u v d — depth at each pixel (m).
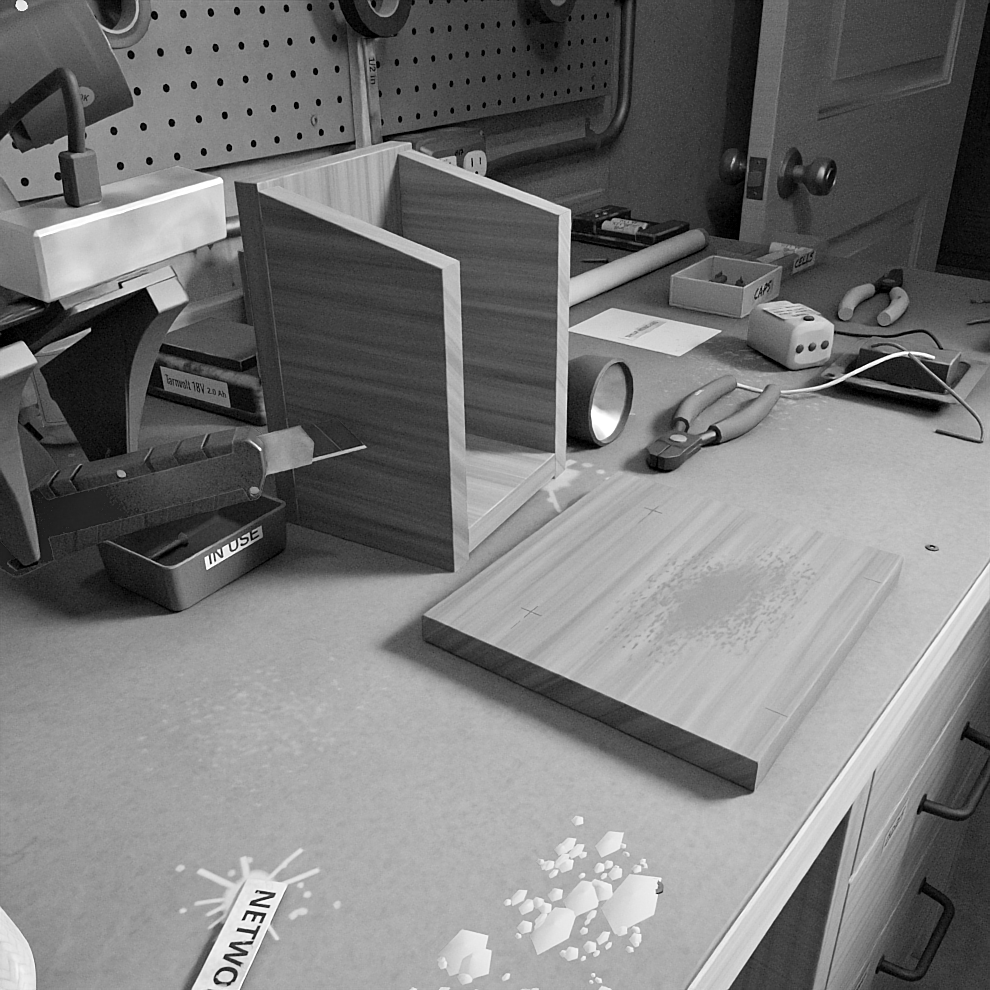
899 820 0.795
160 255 0.372
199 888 0.361
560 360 0.605
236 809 0.395
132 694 0.458
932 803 0.859
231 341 0.750
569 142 1.198
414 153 0.600
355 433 0.538
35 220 0.330
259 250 0.516
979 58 3.930
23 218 0.330
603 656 0.452
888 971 0.960
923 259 1.996
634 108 1.307
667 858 0.370
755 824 0.384
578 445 0.686
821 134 1.436
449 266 0.469
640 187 1.375
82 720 0.442
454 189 0.585
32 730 0.437
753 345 0.836
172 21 0.754
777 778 0.406
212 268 0.874
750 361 0.825
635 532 0.550
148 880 0.364
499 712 0.443
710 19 1.387
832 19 1.378
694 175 1.480
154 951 0.338
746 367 0.813
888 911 0.908
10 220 0.328
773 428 0.707
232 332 0.769
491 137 1.107
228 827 0.386
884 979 1.041
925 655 0.484
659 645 0.459
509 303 0.600
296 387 0.545
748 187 1.367
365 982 0.327
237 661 0.478
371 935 0.343
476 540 0.560
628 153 1.327
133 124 0.754
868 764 0.449
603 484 0.601
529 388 0.619
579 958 0.334
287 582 0.539
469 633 0.469
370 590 0.531
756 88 1.309
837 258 1.103
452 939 0.341
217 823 0.388
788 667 0.444
